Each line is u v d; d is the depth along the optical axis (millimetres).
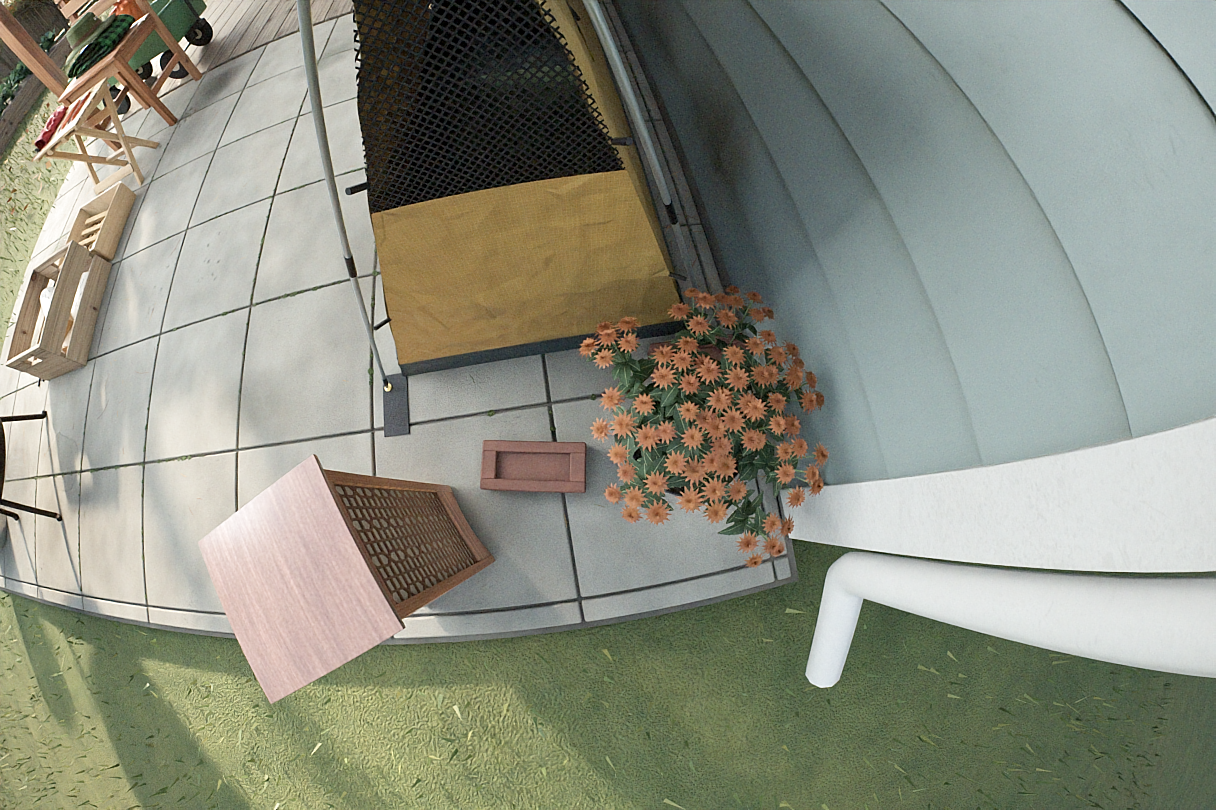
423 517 599
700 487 508
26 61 660
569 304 693
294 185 1042
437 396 854
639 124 316
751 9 521
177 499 780
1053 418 228
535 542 772
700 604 743
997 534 276
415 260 489
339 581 341
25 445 803
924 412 385
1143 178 119
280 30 1375
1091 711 556
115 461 801
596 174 400
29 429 821
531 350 863
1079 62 132
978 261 283
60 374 870
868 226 428
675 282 758
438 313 637
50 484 769
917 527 389
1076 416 207
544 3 222
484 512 788
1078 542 191
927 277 345
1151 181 114
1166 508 121
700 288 922
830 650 563
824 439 593
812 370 606
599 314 743
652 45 1013
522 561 762
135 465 808
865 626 699
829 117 443
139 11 989
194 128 1186
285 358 883
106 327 926
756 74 566
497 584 749
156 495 780
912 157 327
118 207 1007
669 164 1033
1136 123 110
